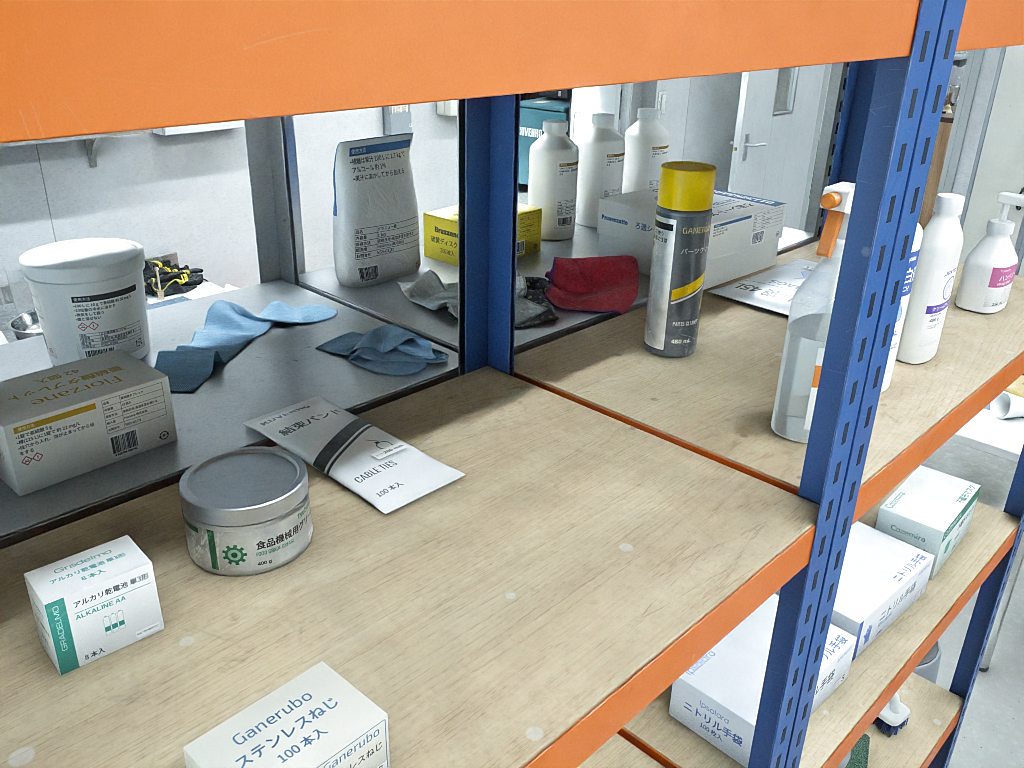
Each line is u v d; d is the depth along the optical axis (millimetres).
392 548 731
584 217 1717
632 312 1274
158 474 833
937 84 661
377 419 946
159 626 631
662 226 1063
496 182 989
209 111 264
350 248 1322
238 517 669
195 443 889
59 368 878
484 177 989
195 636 629
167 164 3129
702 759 1078
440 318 1236
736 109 5718
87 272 988
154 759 529
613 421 953
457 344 1148
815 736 1115
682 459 879
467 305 1033
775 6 471
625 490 823
